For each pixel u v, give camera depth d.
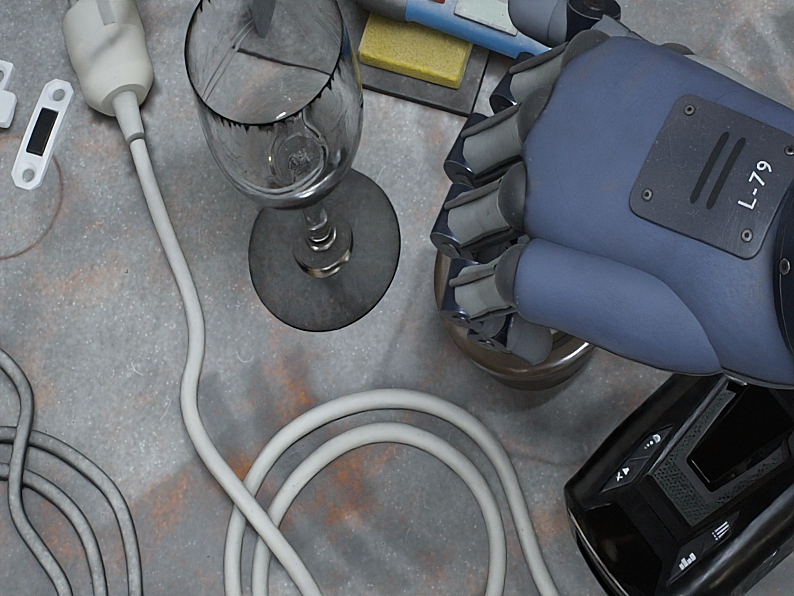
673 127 0.554
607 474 0.827
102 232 0.937
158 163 0.946
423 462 0.873
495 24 0.911
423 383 0.886
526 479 0.863
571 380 0.878
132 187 0.944
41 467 0.896
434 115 0.936
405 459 0.874
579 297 0.554
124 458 0.893
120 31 0.938
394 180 0.926
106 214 0.940
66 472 0.894
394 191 0.924
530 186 0.569
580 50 0.588
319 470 0.875
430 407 0.875
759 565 0.813
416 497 0.867
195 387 0.891
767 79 0.919
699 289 0.537
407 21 0.934
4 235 0.943
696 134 0.550
